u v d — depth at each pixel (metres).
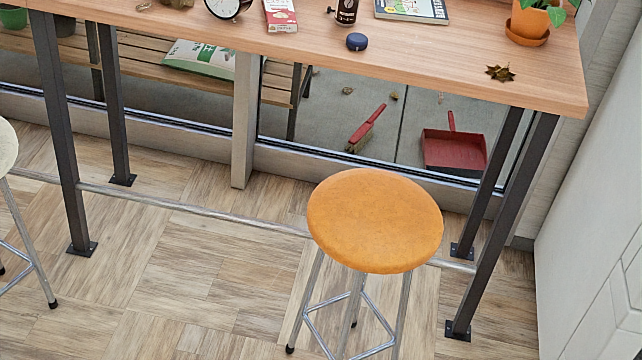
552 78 1.553
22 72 2.826
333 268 2.263
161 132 2.520
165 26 1.549
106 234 2.261
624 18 1.811
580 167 2.002
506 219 1.777
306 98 2.911
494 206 2.459
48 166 2.456
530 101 1.502
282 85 2.651
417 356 2.056
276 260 2.261
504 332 2.154
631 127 1.670
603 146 1.842
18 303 2.036
